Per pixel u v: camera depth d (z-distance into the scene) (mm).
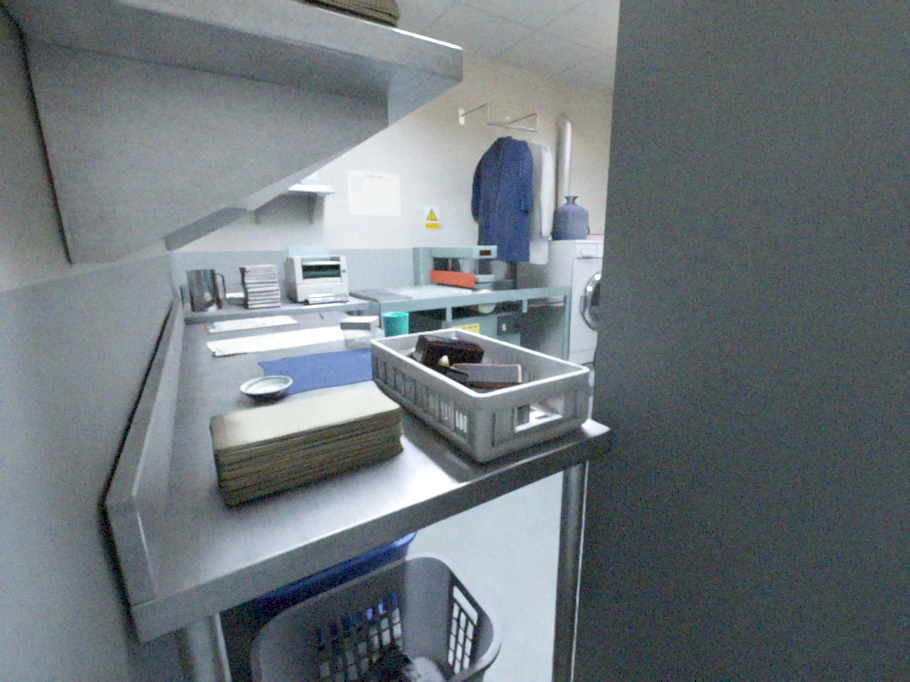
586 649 889
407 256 2888
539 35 2592
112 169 354
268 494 495
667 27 575
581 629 894
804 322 489
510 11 2320
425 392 663
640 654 765
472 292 2426
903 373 424
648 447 692
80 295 365
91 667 259
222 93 385
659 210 621
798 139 470
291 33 322
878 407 443
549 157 2678
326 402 593
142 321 707
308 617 1022
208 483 519
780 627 555
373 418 556
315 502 478
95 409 356
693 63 553
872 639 473
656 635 729
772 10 474
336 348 1197
